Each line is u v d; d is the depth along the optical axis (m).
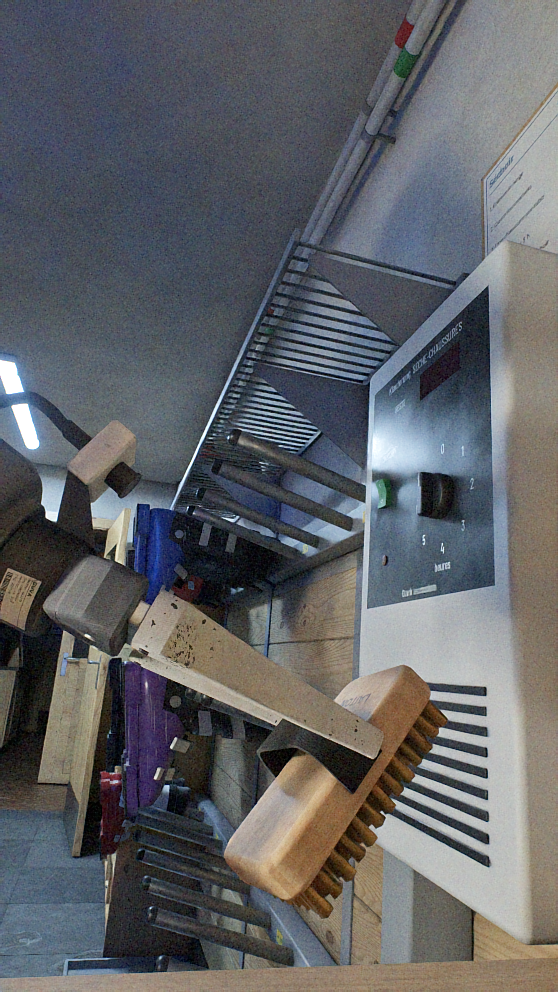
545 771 0.462
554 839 0.450
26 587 0.272
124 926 2.243
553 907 0.437
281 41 1.372
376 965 0.383
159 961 0.906
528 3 0.933
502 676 0.491
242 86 1.485
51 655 8.728
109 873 2.521
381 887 0.965
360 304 0.937
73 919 2.555
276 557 1.648
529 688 0.475
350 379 1.355
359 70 1.423
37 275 2.297
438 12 1.134
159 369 2.956
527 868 0.440
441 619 0.594
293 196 1.815
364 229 1.550
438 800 0.549
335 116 1.545
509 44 0.971
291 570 1.588
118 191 1.852
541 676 0.481
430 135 1.227
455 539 0.590
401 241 1.294
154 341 2.702
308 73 1.440
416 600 0.649
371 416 0.853
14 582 0.272
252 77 1.461
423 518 0.660
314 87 1.473
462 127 1.091
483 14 1.076
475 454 0.578
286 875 0.244
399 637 0.674
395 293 0.960
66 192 1.873
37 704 8.526
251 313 2.429
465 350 0.625
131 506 4.705
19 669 6.441
